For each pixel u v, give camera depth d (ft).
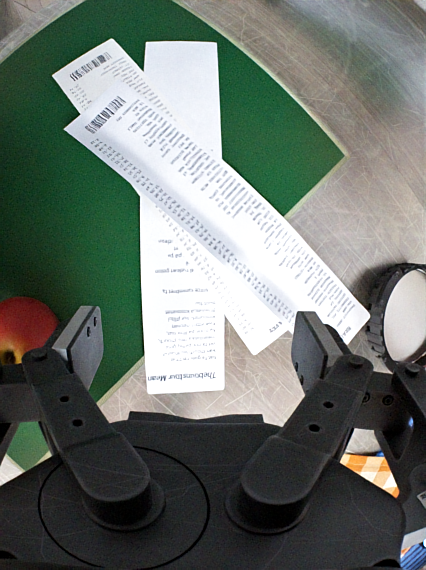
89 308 0.444
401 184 0.906
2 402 0.305
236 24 0.786
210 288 0.839
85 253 0.795
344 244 0.896
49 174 0.760
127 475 0.175
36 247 0.775
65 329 0.389
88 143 0.748
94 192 0.782
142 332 0.833
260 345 0.889
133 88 0.761
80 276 0.799
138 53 0.751
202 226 0.813
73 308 0.804
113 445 0.196
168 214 0.787
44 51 0.706
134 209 0.800
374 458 0.976
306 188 0.852
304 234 0.877
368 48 0.594
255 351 0.889
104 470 0.176
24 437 0.815
